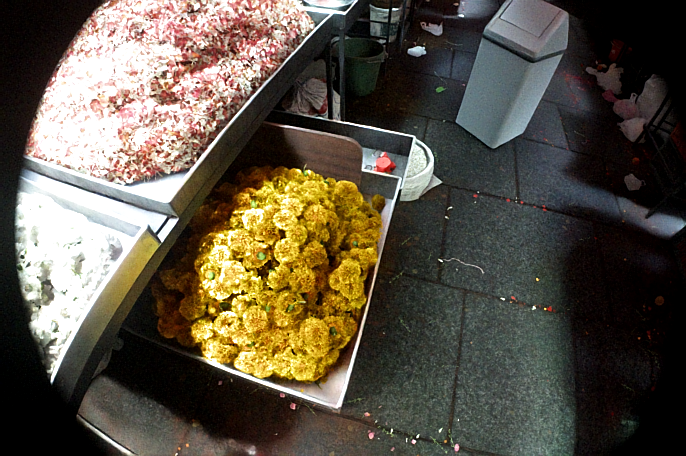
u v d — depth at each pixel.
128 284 0.450
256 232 0.586
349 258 0.702
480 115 1.844
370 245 0.724
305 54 0.893
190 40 0.605
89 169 0.524
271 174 0.809
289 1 0.910
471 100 1.845
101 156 0.509
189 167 0.614
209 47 0.637
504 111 1.688
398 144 1.206
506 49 1.483
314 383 0.660
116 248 0.464
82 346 0.374
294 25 0.807
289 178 0.786
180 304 0.594
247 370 0.555
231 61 0.698
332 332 0.558
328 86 1.219
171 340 0.697
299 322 0.597
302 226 0.613
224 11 0.670
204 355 0.582
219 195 0.757
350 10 1.124
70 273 0.415
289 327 0.588
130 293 0.460
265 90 0.725
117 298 0.432
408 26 2.825
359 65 1.973
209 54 0.646
